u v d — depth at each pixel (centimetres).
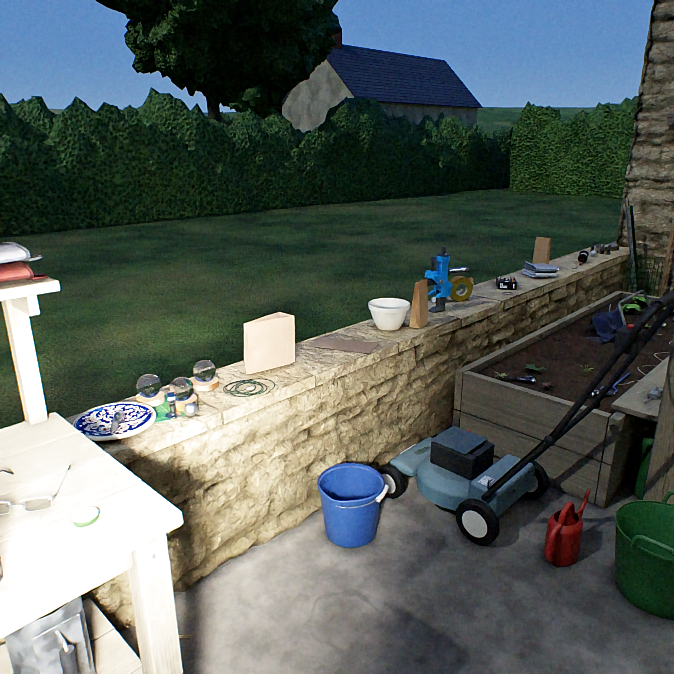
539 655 165.7
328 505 205.3
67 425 135.2
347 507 199.4
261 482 203.5
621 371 195.7
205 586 192.4
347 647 168.7
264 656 166.1
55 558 92.0
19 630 111.8
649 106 423.2
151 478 170.5
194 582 192.4
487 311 292.4
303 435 217.6
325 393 218.3
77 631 116.2
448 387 283.6
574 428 231.5
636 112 429.7
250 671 161.5
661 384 242.7
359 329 260.4
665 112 416.2
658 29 407.3
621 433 223.9
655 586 174.8
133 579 106.6
